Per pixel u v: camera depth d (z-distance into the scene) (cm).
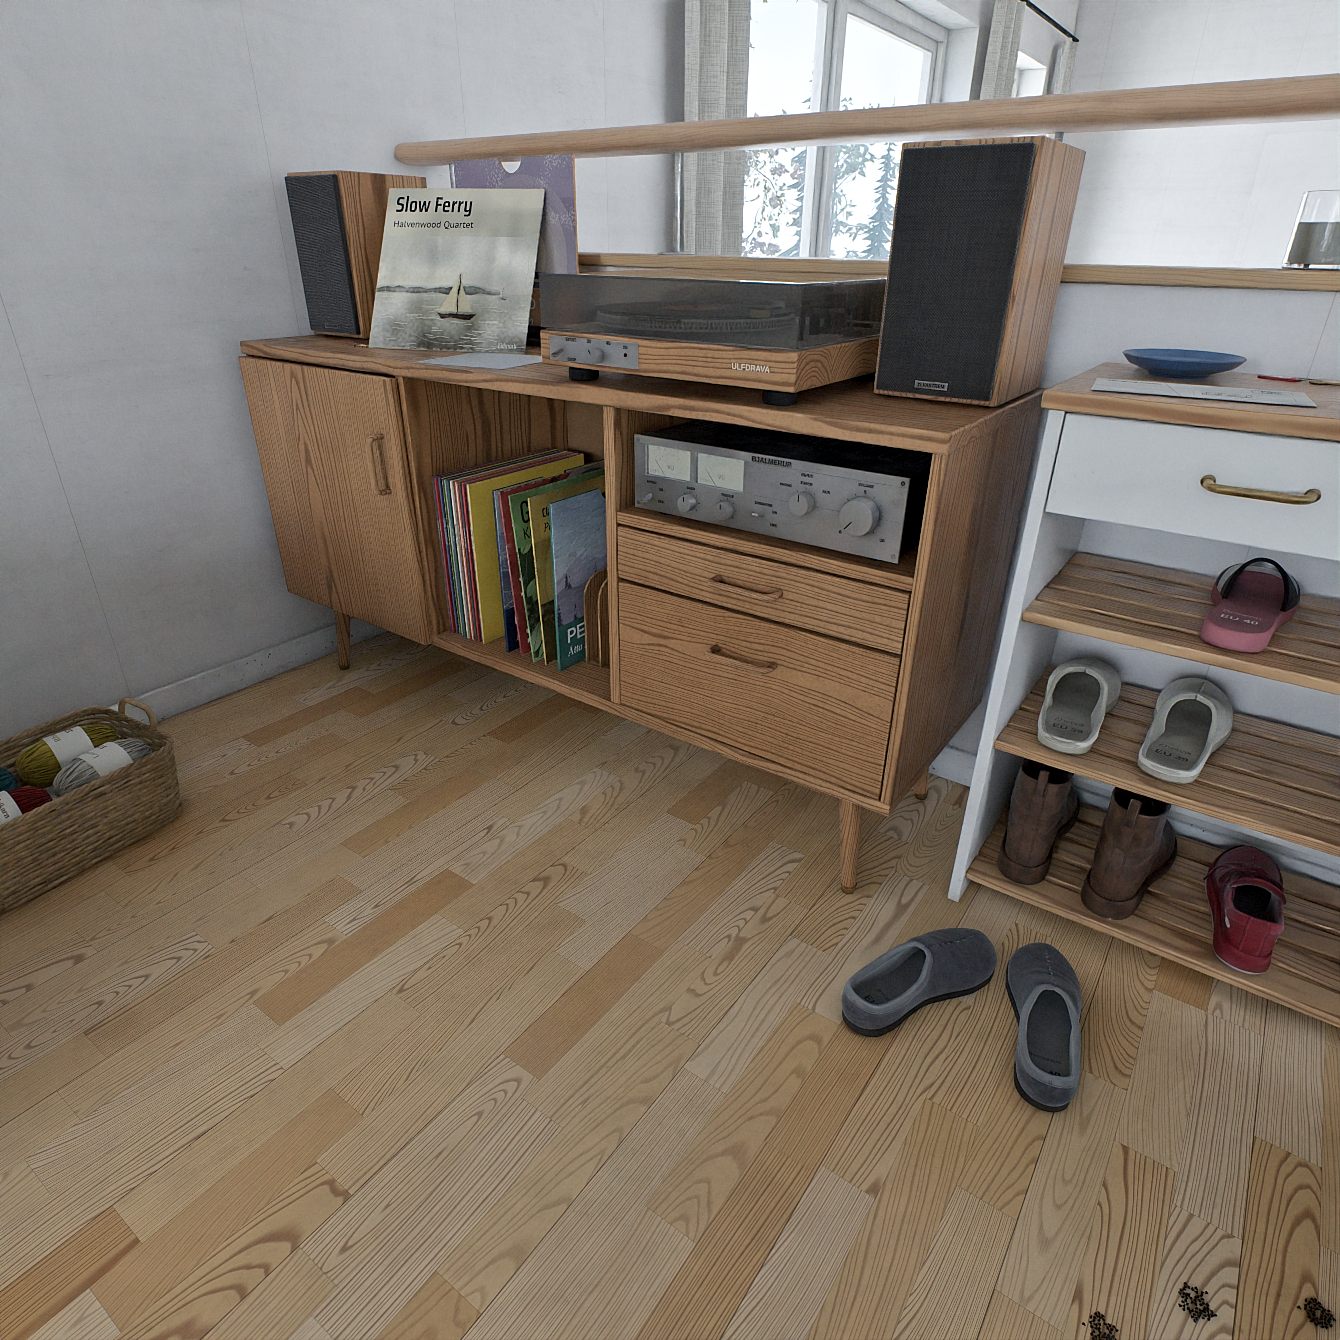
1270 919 117.0
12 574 152.2
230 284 168.8
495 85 205.7
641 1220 89.7
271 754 169.5
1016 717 126.2
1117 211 561.4
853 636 112.4
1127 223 560.7
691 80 245.4
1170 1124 100.3
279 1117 99.7
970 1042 110.3
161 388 163.8
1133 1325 81.6
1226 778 112.4
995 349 104.4
